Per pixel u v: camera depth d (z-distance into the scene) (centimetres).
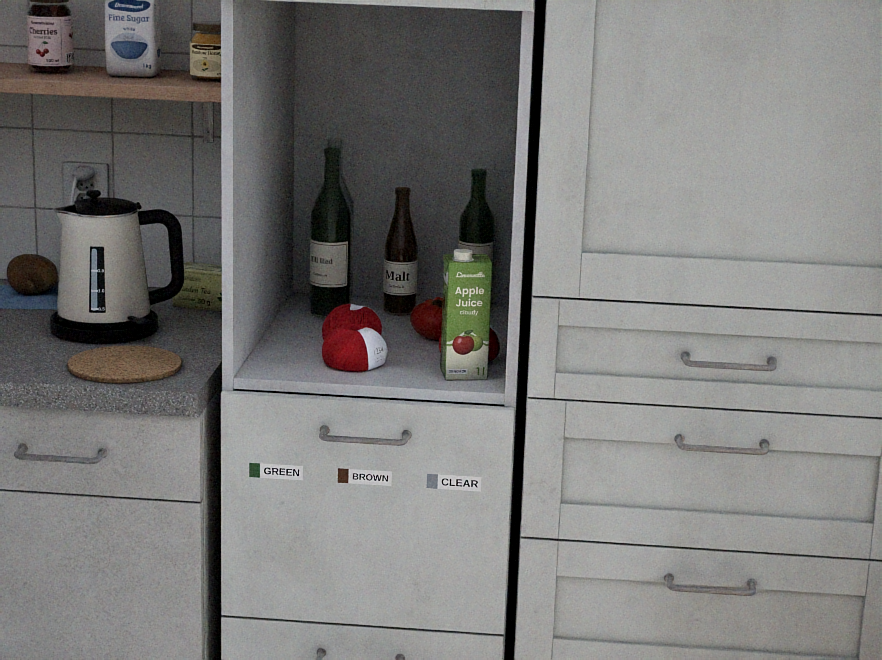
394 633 272.0
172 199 314.9
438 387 263.5
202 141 311.4
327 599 271.4
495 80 302.7
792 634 266.8
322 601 271.6
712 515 261.8
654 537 263.6
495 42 300.9
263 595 272.2
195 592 270.9
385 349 271.9
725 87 244.7
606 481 262.6
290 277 313.2
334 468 265.2
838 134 245.1
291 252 312.8
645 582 266.6
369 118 306.5
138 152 313.1
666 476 261.6
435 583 269.0
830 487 259.7
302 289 316.4
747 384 255.7
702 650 268.1
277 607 272.5
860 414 255.4
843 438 256.6
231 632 274.5
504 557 266.7
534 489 263.2
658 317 254.0
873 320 251.3
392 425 262.4
